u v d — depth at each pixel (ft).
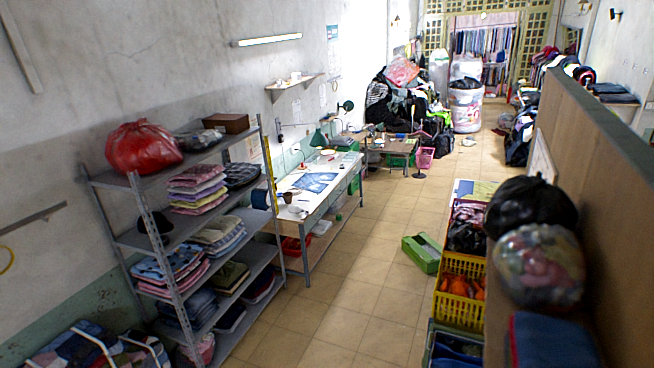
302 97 13.752
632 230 2.854
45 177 5.797
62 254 6.189
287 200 11.053
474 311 6.956
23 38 5.300
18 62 5.279
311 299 10.827
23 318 5.747
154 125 6.569
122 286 7.373
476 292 7.448
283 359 8.954
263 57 11.038
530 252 3.492
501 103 31.311
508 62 32.152
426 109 20.038
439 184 17.434
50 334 6.164
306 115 14.254
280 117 12.411
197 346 7.651
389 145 18.942
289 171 13.495
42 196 5.790
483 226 4.593
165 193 8.123
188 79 8.349
